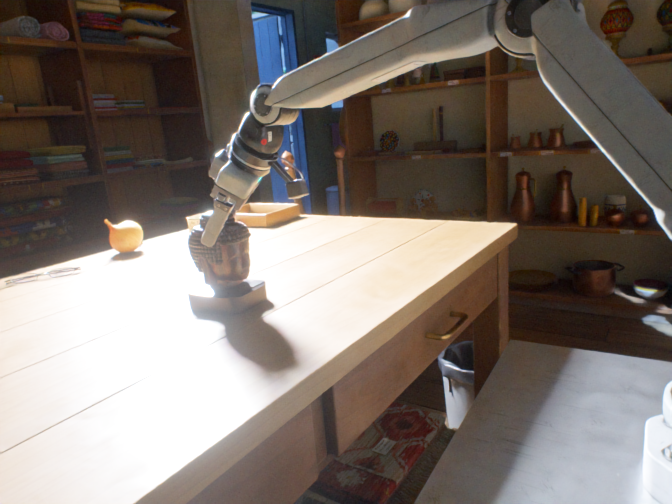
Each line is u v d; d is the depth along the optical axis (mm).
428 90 3110
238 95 3966
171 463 458
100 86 3415
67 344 747
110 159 3101
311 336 701
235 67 3912
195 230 816
